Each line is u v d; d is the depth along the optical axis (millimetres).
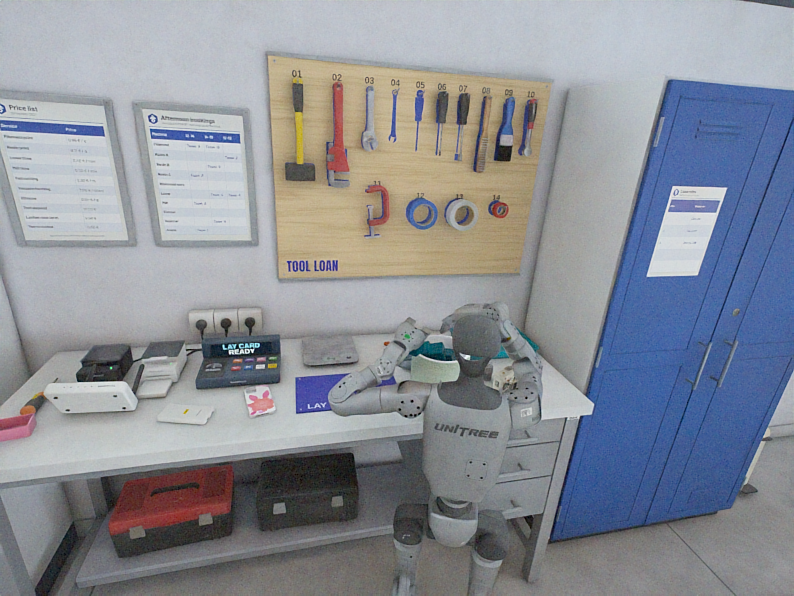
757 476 2392
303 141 1443
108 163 1349
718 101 1236
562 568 1805
